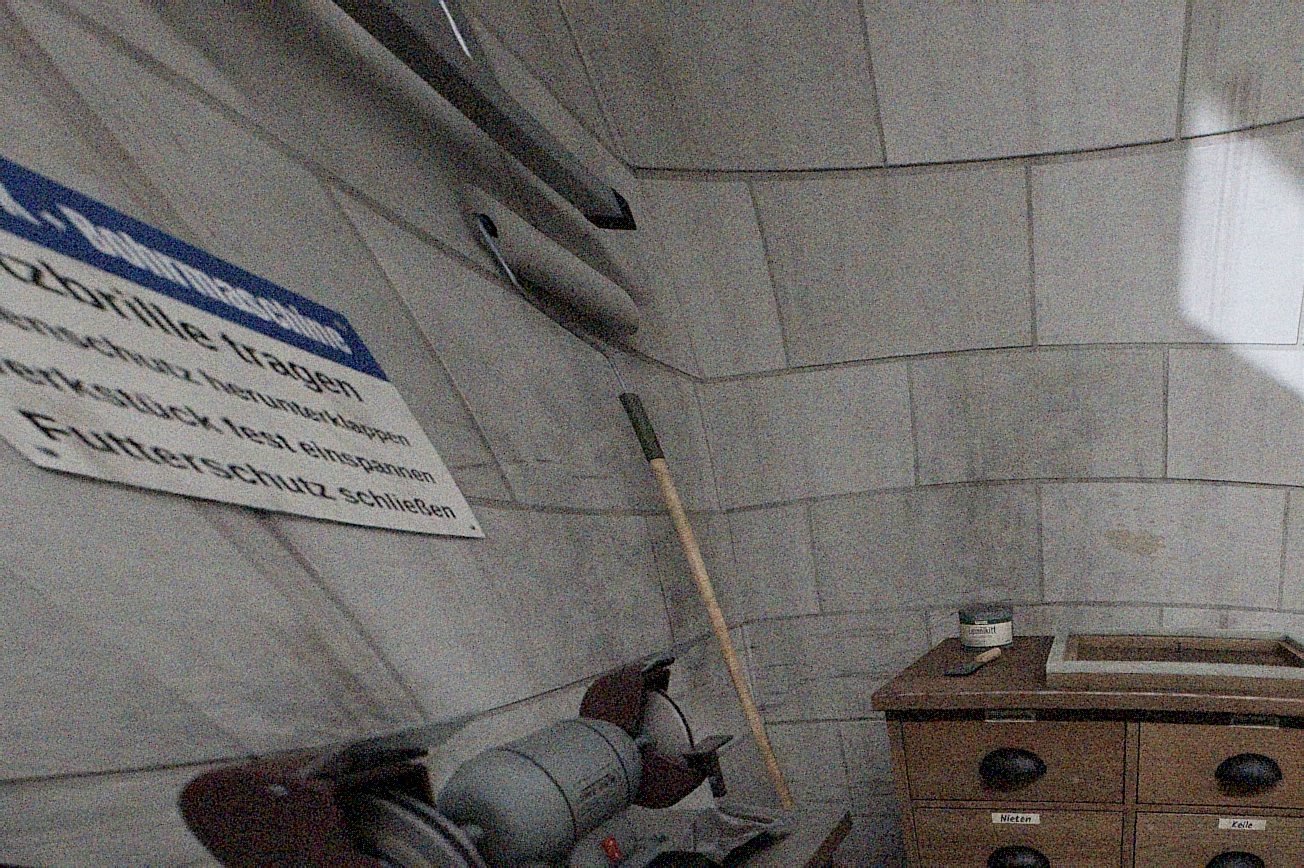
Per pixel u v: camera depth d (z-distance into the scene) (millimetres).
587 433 817
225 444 519
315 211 591
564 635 803
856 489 1136
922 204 886
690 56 851
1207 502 1101
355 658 576
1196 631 1105
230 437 522
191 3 559
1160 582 1193
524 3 799
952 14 803
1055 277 921
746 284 959
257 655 524
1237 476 1067
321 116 609
